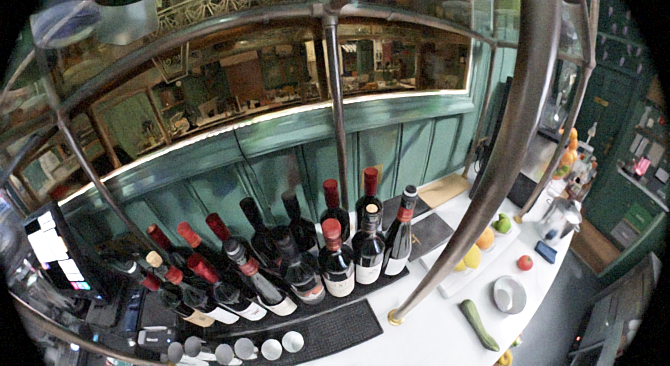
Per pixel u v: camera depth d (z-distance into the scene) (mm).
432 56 441
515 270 373
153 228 269
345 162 471
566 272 756
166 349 212
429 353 277
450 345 278
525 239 444
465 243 135
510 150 81
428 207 652
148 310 262
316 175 557
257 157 459
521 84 61
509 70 605
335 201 378
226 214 517
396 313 334
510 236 450
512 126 75
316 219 670
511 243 454
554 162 339
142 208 388
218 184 456
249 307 309
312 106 415
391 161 636
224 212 510
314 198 605
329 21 272
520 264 363
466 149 788
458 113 635
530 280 325
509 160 83
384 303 410
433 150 690
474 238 127
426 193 717
